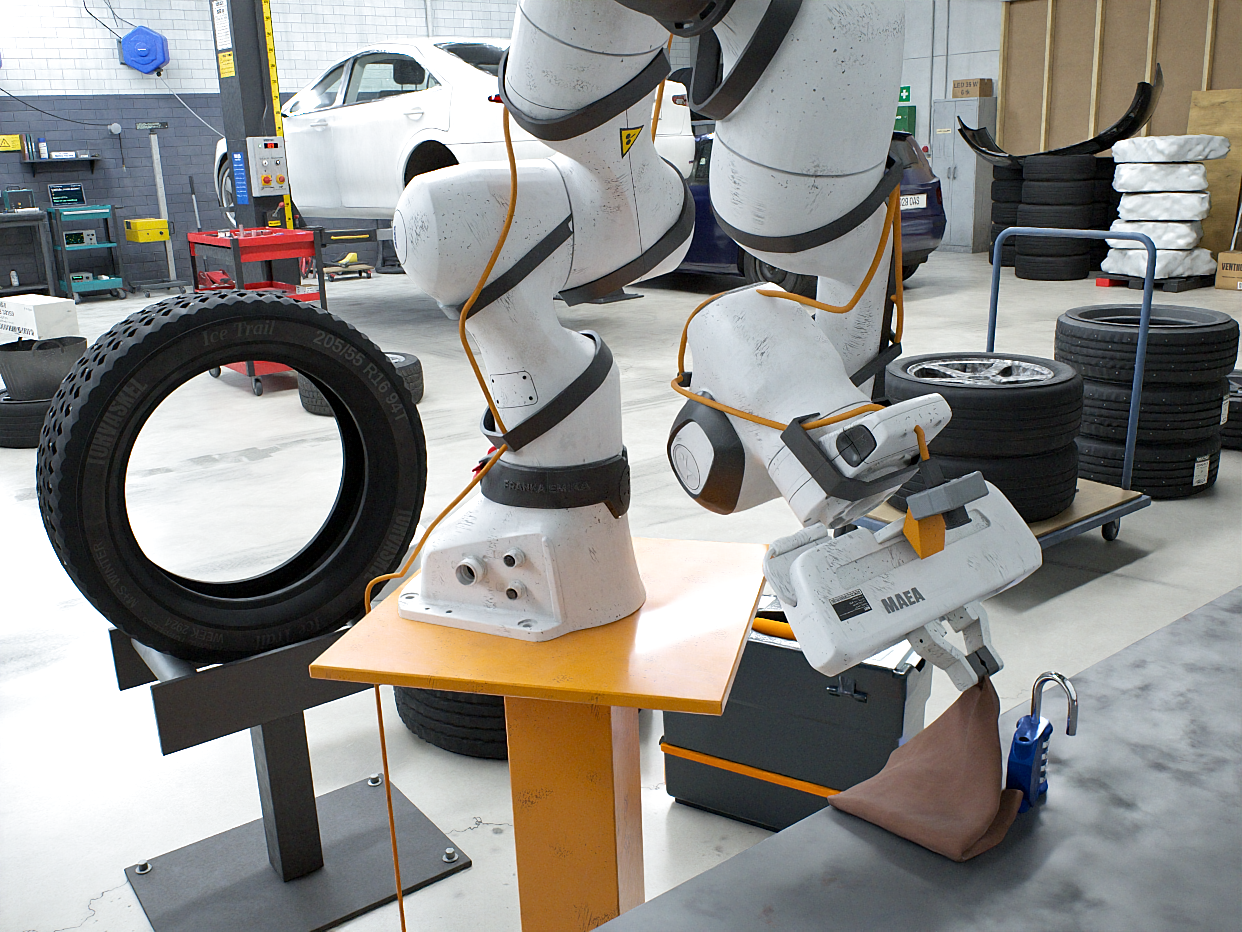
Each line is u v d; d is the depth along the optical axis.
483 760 2.468
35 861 2.155
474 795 2.334
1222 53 10.305
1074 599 3.190
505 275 0.860
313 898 2.004
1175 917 0.584
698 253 9.753
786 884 0.625
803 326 0.774
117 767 2.488
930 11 12.819
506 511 0.946
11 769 2.492
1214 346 3.844
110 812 2.314
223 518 4.210
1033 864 0.632
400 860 2.106
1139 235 3.433
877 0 0.614
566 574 0.933
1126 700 0.810
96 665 3.004
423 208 0.844
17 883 2.089
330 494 4.460
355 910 1.969
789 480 0.752
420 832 2.192
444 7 13.428
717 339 0.784
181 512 4.301
